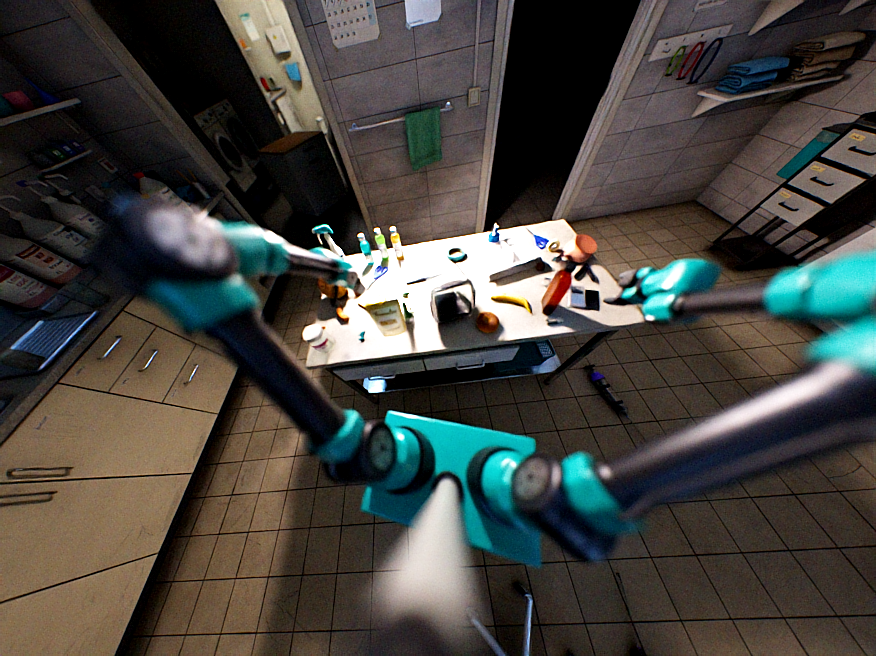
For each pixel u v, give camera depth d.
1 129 1.179
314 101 5.221
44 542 0.856
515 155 3.426
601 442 1.253
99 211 1.500
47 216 1.288
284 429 1.559
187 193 1.713
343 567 1.121
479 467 0.528
